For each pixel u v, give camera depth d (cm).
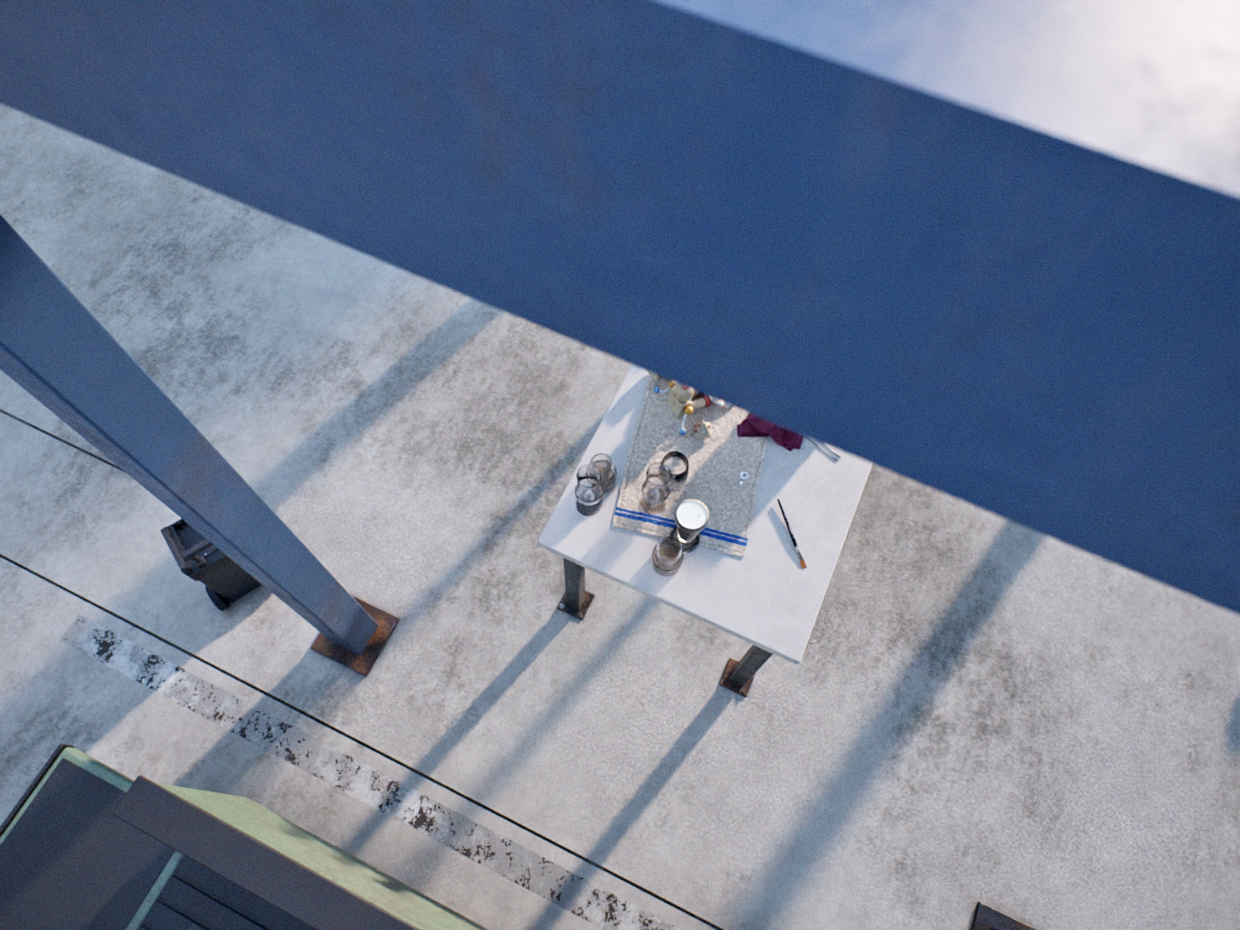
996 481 22.3
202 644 287.7
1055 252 15.4
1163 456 18.7
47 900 205.0
